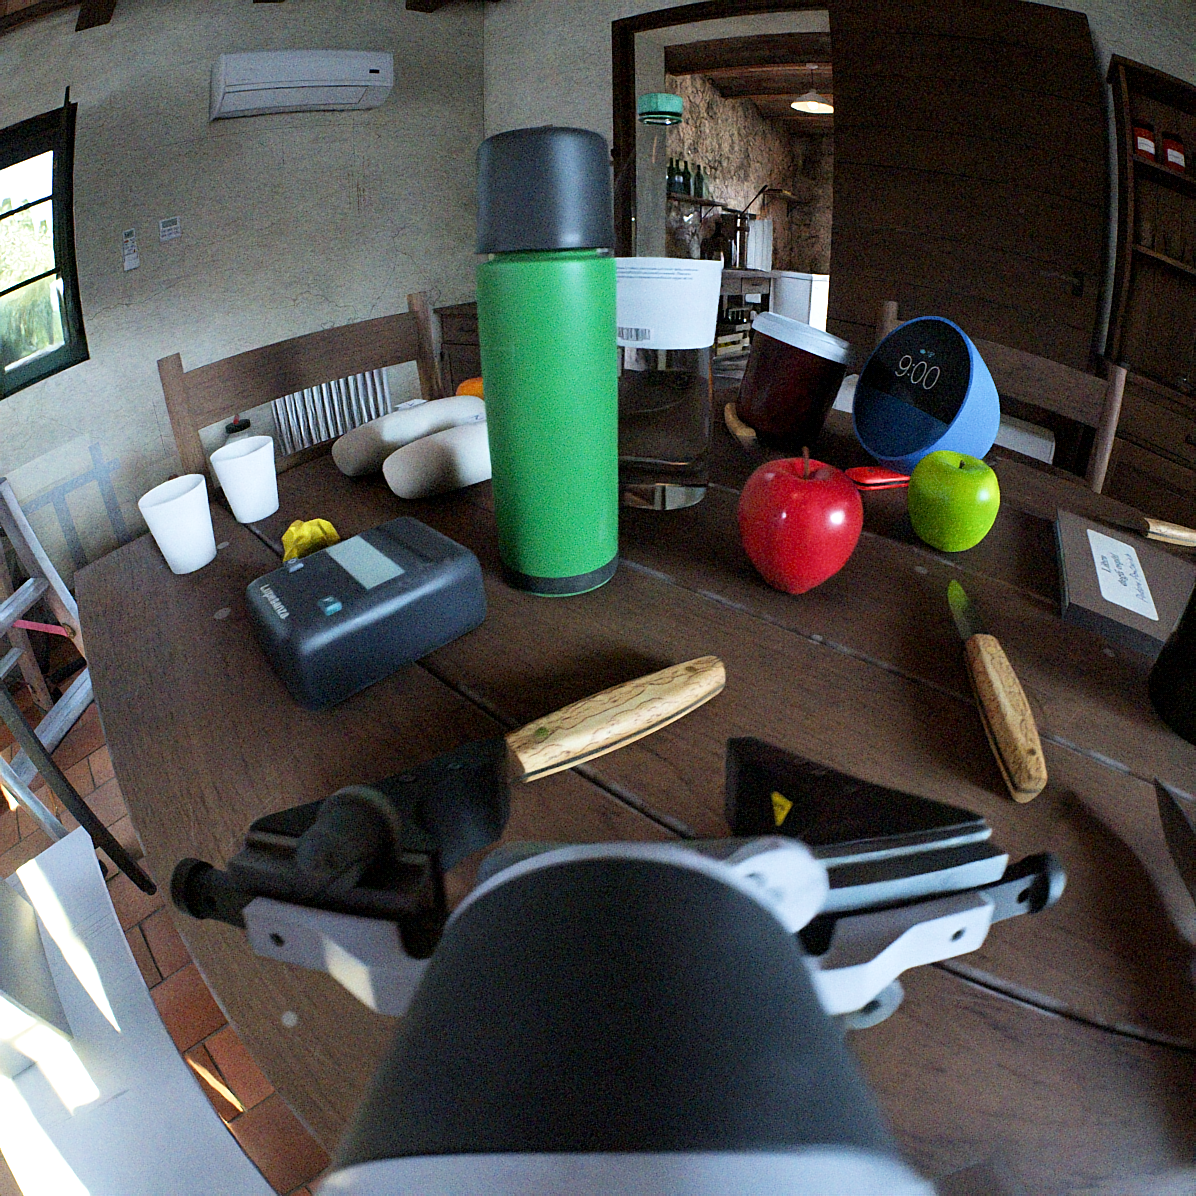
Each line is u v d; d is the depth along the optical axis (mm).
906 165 1304
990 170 1122
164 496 387
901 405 476
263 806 215
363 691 282
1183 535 415
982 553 398
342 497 494
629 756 248
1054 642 301
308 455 611
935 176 1259
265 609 259
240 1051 595
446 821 137
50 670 1357
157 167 1304
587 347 277
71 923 522
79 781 1008
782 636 318
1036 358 552
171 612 341
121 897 782
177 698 268
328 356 597
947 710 261
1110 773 208
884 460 487
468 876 196
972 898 80
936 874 84
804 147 4760
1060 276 1100
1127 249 940
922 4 901
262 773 231
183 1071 399
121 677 279
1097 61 708
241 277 1843
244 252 1800
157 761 228
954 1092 109
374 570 285
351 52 1502
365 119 1889
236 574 383
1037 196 1059
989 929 159
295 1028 135
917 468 392
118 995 456
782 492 308
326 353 593
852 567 380
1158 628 281
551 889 62
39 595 828
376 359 644
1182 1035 83
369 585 273
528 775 229
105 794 995
